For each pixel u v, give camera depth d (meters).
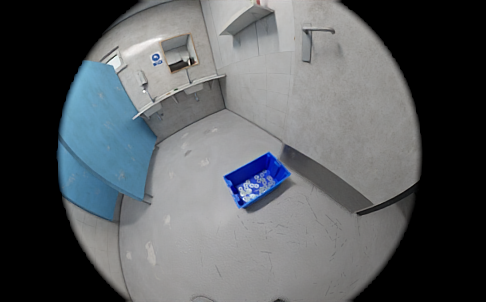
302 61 0.270
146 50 0.531
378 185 0.181
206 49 1.090
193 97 1.645
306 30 0.122
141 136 1.079
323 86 0.280
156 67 0.854
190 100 1.650
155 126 1.505
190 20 0.509
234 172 0.711
